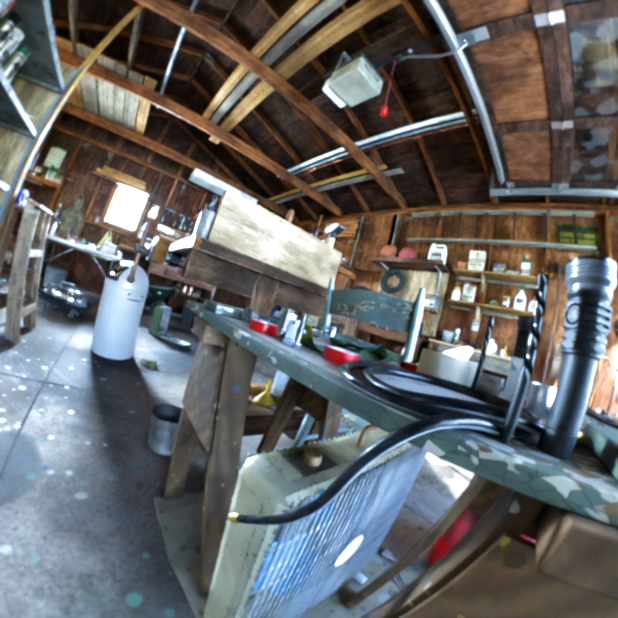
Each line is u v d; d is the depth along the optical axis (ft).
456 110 5.530
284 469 0.887
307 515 0.519
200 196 13.947
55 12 2.786
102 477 1.807
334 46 5.463
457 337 7.072
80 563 0.848
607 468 0.247
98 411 2.855
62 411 2.399
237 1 4.476
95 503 1.460
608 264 0.323
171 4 3.026
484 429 0.434
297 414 3.646
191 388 1.709
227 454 1.388
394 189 9.405
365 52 4.025
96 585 0.760
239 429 1.464
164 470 2.382
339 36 3.763
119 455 2.259
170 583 1.067
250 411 3.212
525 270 5.757
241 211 2.401
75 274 10.000
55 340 4.221
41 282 8.461
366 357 1.484
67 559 0.813
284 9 4.740
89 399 3.006
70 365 3.630
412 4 2.422
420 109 6.158
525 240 6.375
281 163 11.969
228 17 5.314
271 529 0.709
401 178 9.134
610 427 0.404
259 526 0.729
